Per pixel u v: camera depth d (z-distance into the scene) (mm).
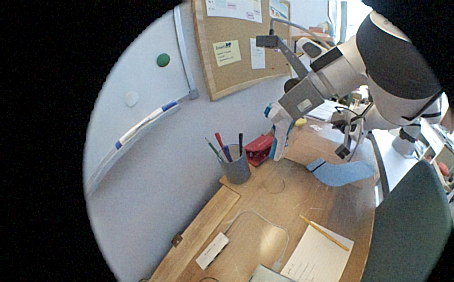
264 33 243
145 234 181
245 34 201
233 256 233
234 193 345
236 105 339
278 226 278
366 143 490
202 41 135
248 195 340
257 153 415
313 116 658
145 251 177
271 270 199
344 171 374
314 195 332
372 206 289
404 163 443
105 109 54
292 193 340
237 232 272
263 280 184
